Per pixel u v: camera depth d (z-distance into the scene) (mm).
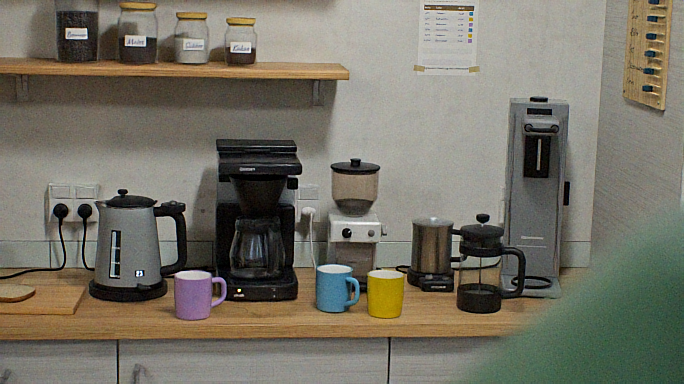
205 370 2833
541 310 426
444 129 3297
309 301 3004
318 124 3256
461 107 3292
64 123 3181
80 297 2928
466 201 3340
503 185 3343
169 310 2897
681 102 2782
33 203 3209
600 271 401
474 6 3245
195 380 2834
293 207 3134
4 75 3142
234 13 3180
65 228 3230
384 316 2877
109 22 3148
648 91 2942
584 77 3315
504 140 3321
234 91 3216
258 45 3201
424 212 3332
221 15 3177
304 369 2859
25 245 3216
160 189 3240
